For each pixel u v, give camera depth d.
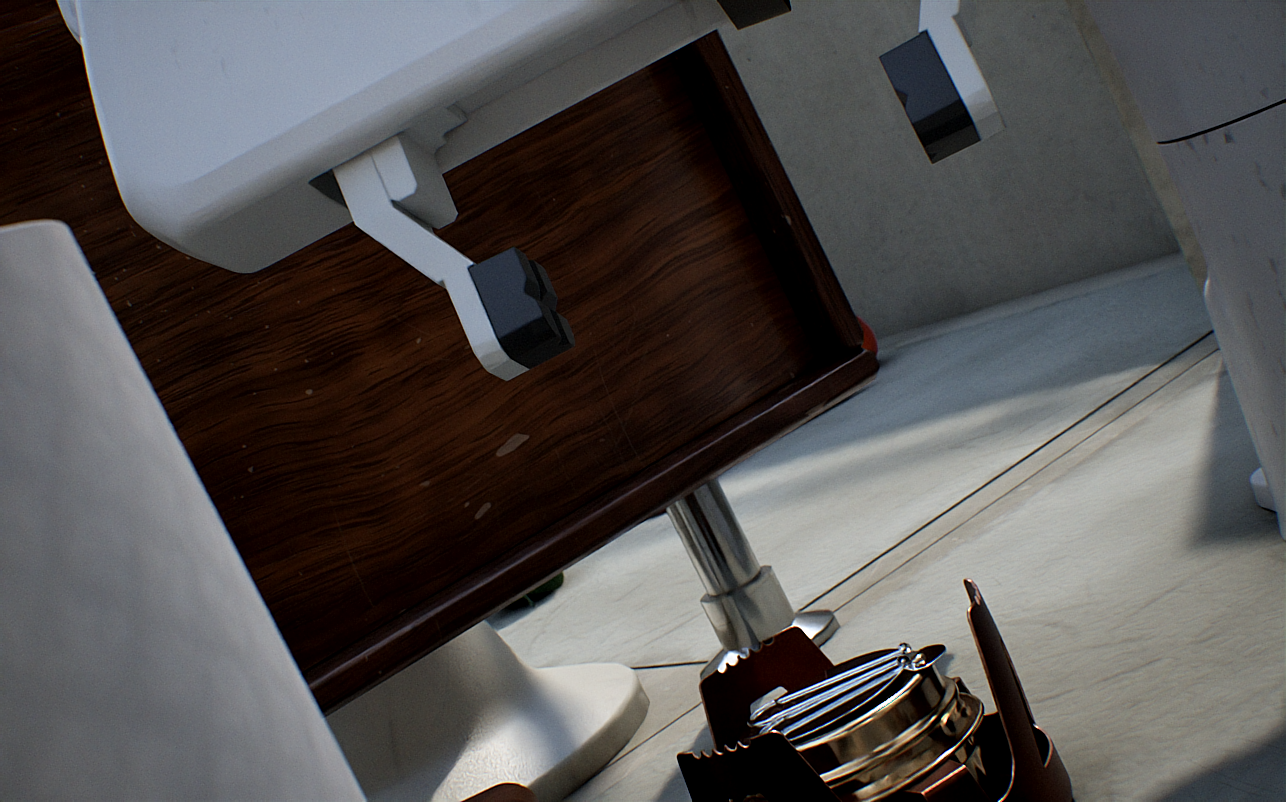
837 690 0.589
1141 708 0.639
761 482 1.317
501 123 0.412
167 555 0.178
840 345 0.838
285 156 0.391
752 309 0.840
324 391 0.744
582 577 1.295
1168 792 0.570
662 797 0.783
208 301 0.727
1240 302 0.695
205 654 0.176
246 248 0.412
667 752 0.837
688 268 0.828
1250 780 0.553
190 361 0.721
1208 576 0.729
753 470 1.373
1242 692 0.613
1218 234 0.690
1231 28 0.652
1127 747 0.615
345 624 0.734
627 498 0.776
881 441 1.257
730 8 0.395
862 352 0.841
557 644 1.138
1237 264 0.687
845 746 0.566
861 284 1.680
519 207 0.794
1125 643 0.703
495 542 0.768
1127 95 1.052
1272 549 0.724
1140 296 1.312
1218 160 0.673
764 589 0.889
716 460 0.796
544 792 0.844
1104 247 1.463
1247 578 0.707
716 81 0.826
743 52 1.666
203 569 0.183
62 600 0.163
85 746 0.160
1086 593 0.776
